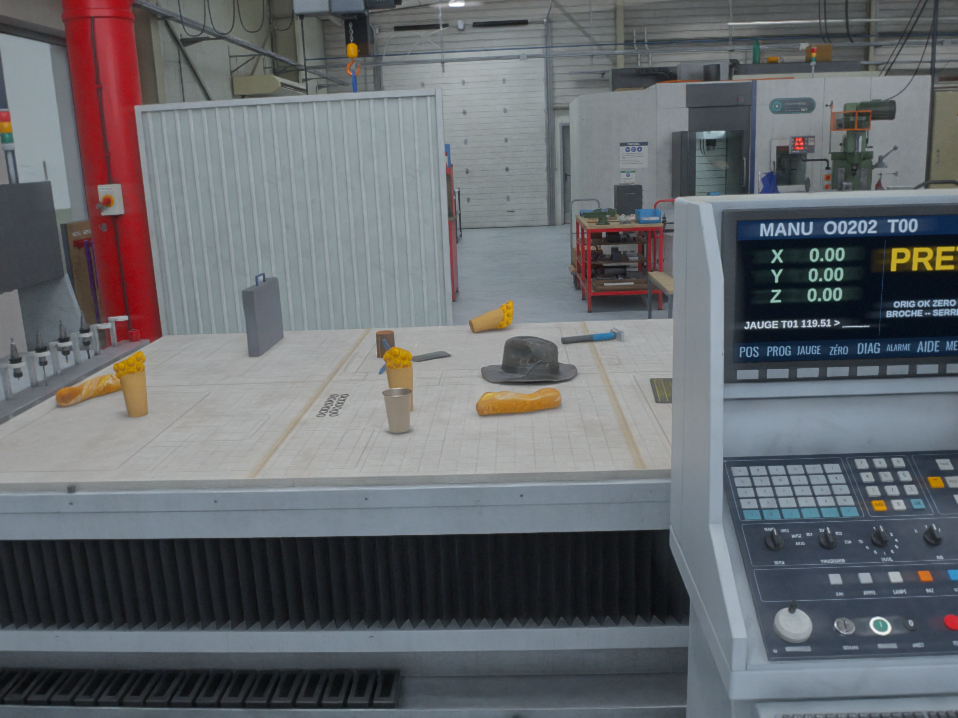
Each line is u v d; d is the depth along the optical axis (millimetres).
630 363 3246
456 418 2669
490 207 18311
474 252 14068
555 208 18348
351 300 5571
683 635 2272
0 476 2319
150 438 2599
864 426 1694
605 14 17352
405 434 2537
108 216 5451
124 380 2780
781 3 17137
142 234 5564
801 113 9749
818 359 1610
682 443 1730
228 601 2318
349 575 2288
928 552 1479
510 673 2459
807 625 1366
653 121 9861
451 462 2291
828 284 1575
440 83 17751
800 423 1699
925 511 1547
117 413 2880
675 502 1826
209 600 2364
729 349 1614
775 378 1624
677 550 1816
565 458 2283
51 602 2387
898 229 1545
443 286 5522
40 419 2846
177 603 2358
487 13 17451
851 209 1541
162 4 9429
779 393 1645
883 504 1560
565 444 2391
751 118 9779
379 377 3203
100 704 2311
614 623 2296
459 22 17377
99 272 5595
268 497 2218
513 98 17755
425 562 2260
